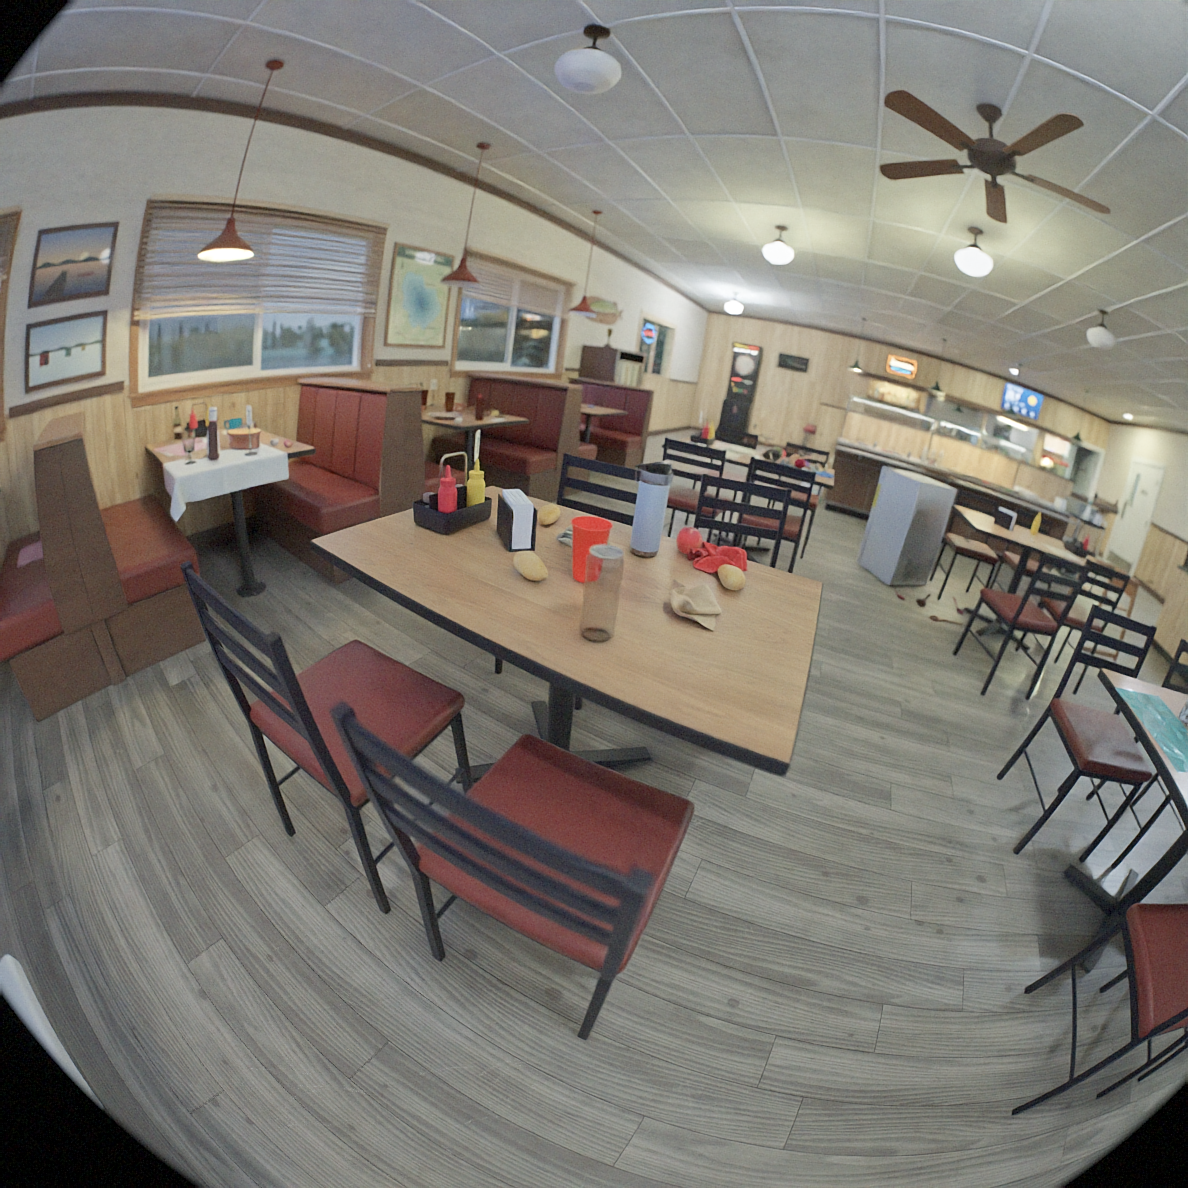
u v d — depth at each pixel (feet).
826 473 10.032
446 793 1.265
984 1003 1.849
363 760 1.549
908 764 5.048
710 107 6.256
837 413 18.380
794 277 18.068
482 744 4.763
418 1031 1.795
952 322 16.966
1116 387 13.728
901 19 2.558
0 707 1.714
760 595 3.686
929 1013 1.954
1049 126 2.407
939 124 3.620
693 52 4.590
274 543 8.185
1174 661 3.035
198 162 4.181
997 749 5.222
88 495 2.906
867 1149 0.880
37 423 3.131
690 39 4.253
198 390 6.340
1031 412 23.765
